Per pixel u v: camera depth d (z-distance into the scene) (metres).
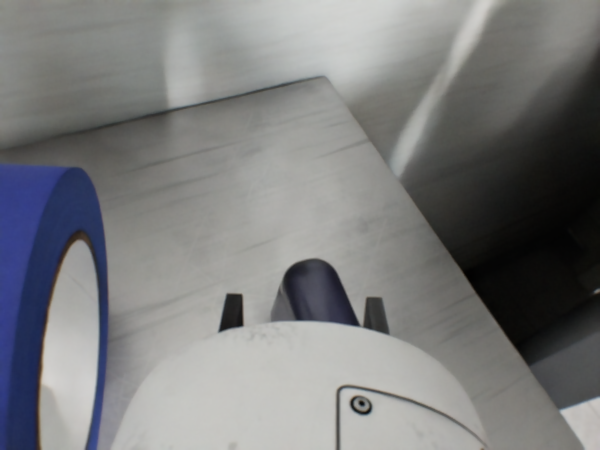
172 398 0.089
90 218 0.177
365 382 0.087
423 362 0.099
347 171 0.304
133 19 0.242
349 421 0.080
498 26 0.403
